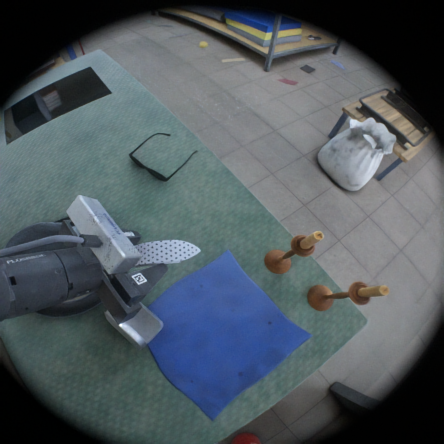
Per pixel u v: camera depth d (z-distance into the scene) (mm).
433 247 1337
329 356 407
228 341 417
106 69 740
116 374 391
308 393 1031
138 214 515
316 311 440
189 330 424
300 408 1003
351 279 1256
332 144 1371
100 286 227
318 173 1532
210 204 527
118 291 230
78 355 400
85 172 558
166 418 363
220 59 2058
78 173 557
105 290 223
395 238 1357
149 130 614
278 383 389
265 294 451
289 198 1450
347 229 1375
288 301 447
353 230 1373
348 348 1113
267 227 507
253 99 1814
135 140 599
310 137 1661
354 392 877
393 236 1362
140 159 574
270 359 405
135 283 246
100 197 531
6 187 542
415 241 1351
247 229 505
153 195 534
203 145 594
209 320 431
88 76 725
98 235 190
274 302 446
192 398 378
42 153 584
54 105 665
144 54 2102
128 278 237
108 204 524
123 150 586
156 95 1821
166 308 438
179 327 425
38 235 372
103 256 186
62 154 582
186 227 504
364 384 1036
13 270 156
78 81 715
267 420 983
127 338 389
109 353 405
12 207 519
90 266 212
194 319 431
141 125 621
